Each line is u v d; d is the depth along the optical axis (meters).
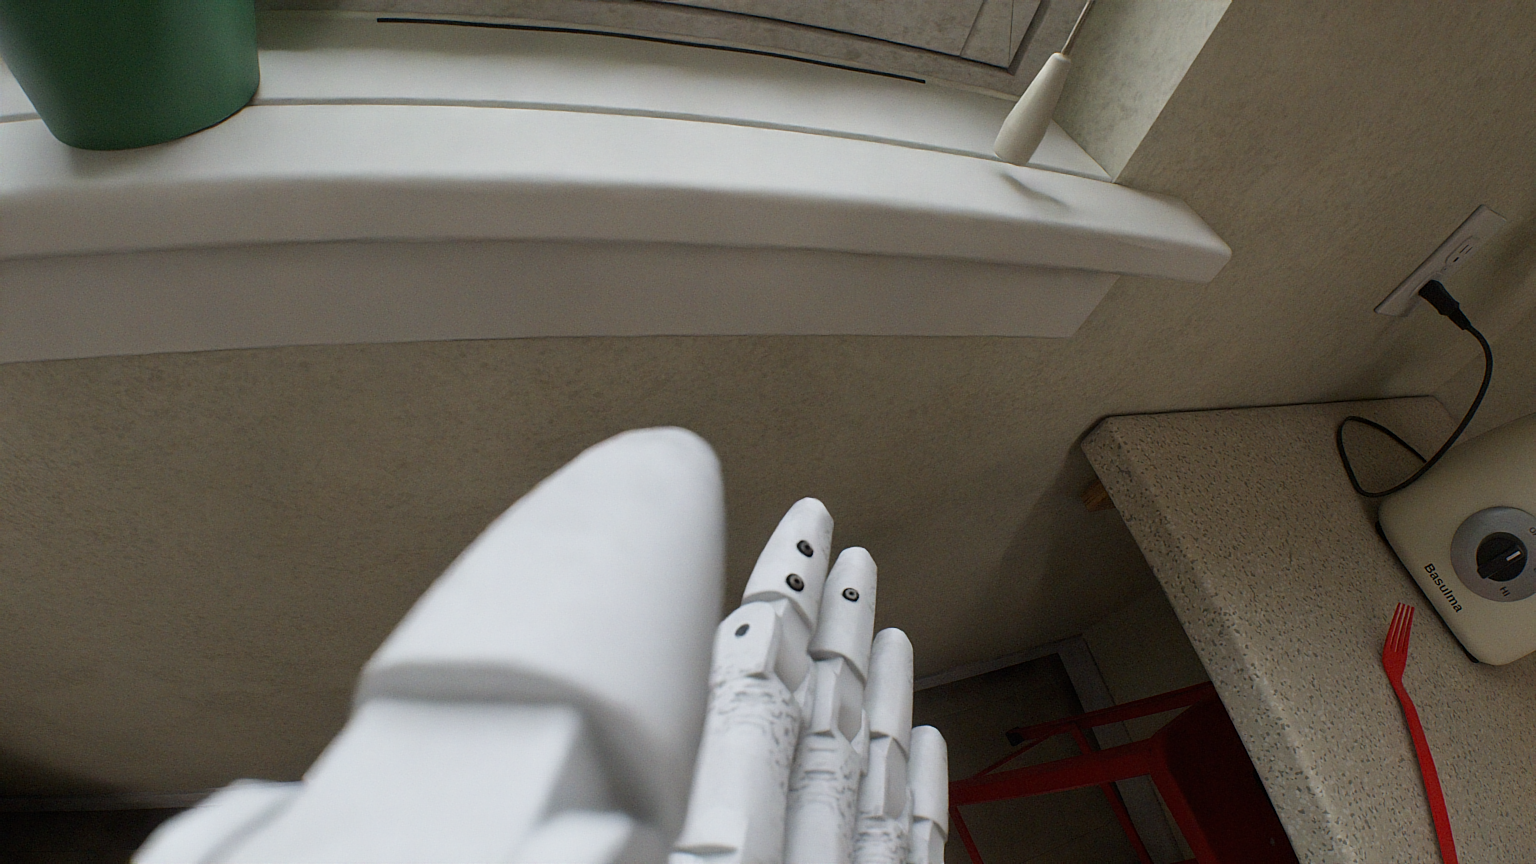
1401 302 0.423
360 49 0.181
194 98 0.131
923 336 0.321
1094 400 0.427
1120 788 1.181
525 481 0.338
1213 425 0.469
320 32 0.184
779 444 0.371
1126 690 1.189
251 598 0.367
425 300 0.210
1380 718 0.328
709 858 0.067
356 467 0.293
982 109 0.269
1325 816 0.283
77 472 0.240
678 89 0.206
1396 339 0.495
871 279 0.257
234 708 0.521
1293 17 0.205
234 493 0.283
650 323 0.247
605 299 0.232
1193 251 0.244
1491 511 0.357
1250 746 0.331
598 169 0.164
